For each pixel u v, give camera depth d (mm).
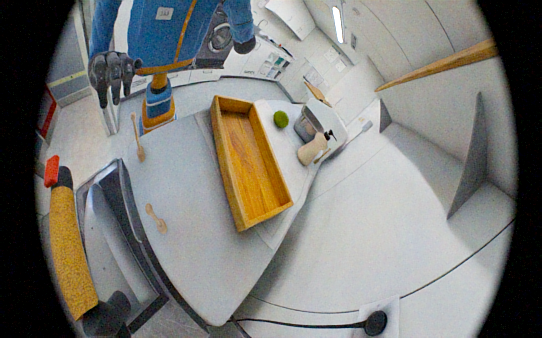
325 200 651
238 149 339
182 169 222
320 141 469
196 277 152
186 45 296
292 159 517
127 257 50
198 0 160
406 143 294
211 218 229
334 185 699
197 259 171
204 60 1246
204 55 1171
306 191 484
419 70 92
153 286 75
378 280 131
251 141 385
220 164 281
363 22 652
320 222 522
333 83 2795
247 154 353
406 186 208
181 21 183
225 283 183
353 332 82
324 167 1178
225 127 339
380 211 265
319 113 1054
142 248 98
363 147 710
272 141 479
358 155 699
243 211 230
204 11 223
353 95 1653
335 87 1775
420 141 206
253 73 2444
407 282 67
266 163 376
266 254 273
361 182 471
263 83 2973
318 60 2744
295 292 285
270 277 434
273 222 329
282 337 157
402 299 55
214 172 277
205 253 188
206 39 978
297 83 3309
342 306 151
